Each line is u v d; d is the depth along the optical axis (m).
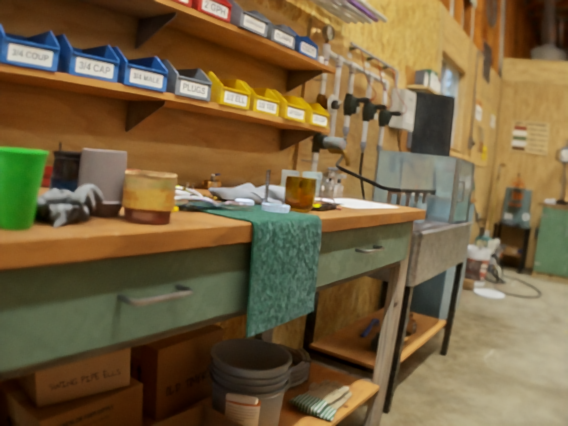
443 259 2.228
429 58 3.517
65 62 1.023
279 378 1.326
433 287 3.075
